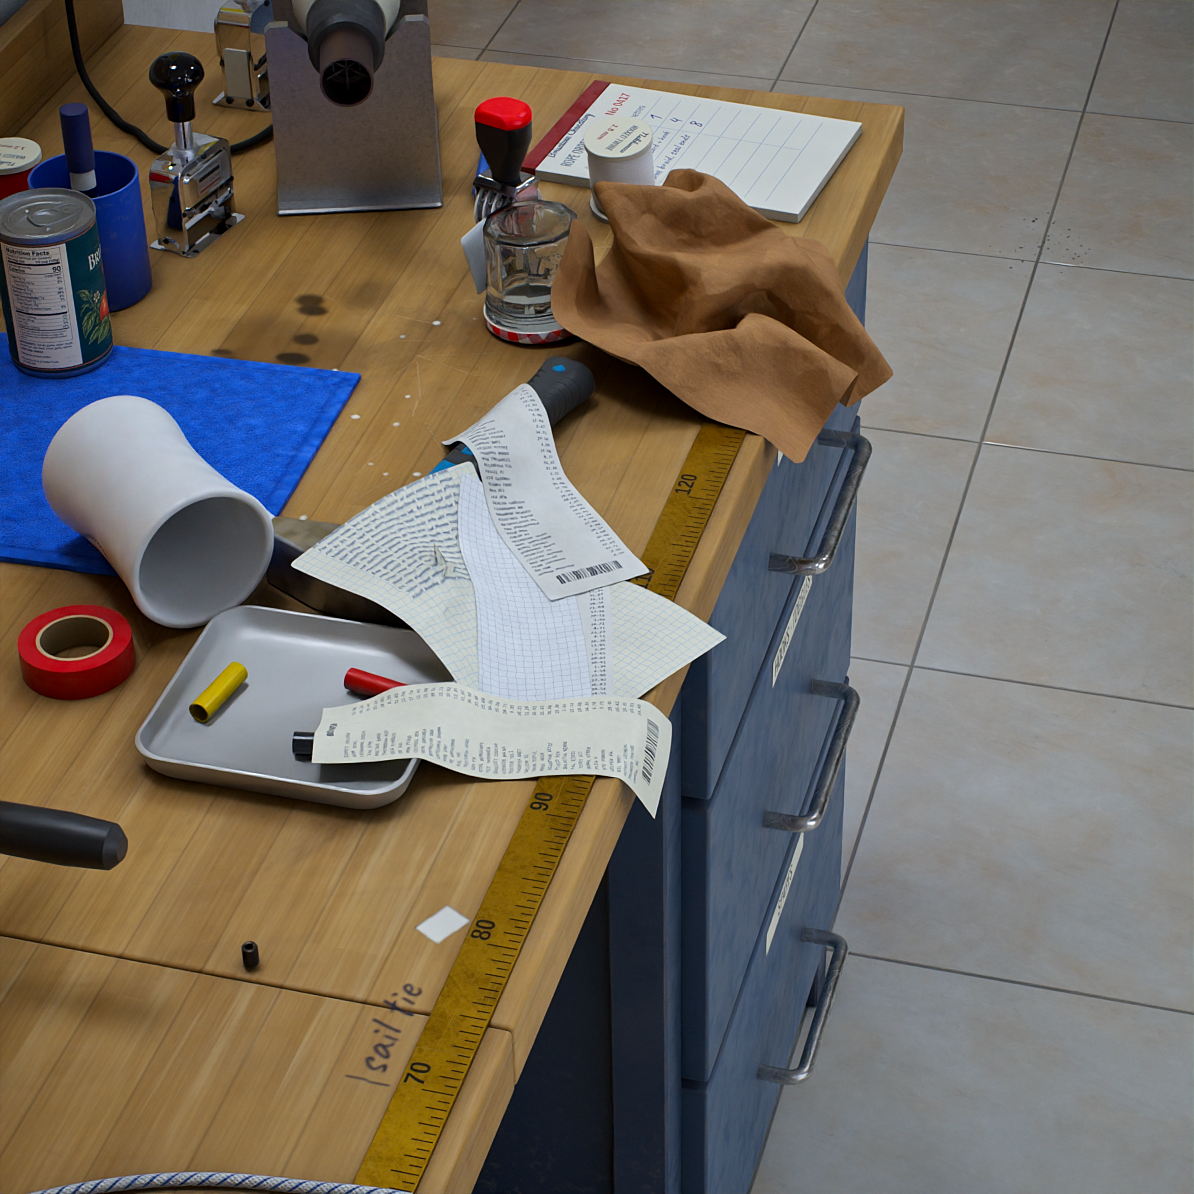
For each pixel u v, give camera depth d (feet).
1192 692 9.658
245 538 5.219
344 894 4.592
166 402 5.803
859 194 6.513
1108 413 11.108
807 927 7.588
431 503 5.332
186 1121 4.191
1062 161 12.847
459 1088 4.228
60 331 5.816
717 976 6.308
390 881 4.616
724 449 5.635
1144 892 8.843
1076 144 12.978
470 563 5.272
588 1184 6.542
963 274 12.020
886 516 10.555
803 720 6.987
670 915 5.976
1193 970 8.556
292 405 5.785
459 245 6.350
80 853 4.221
